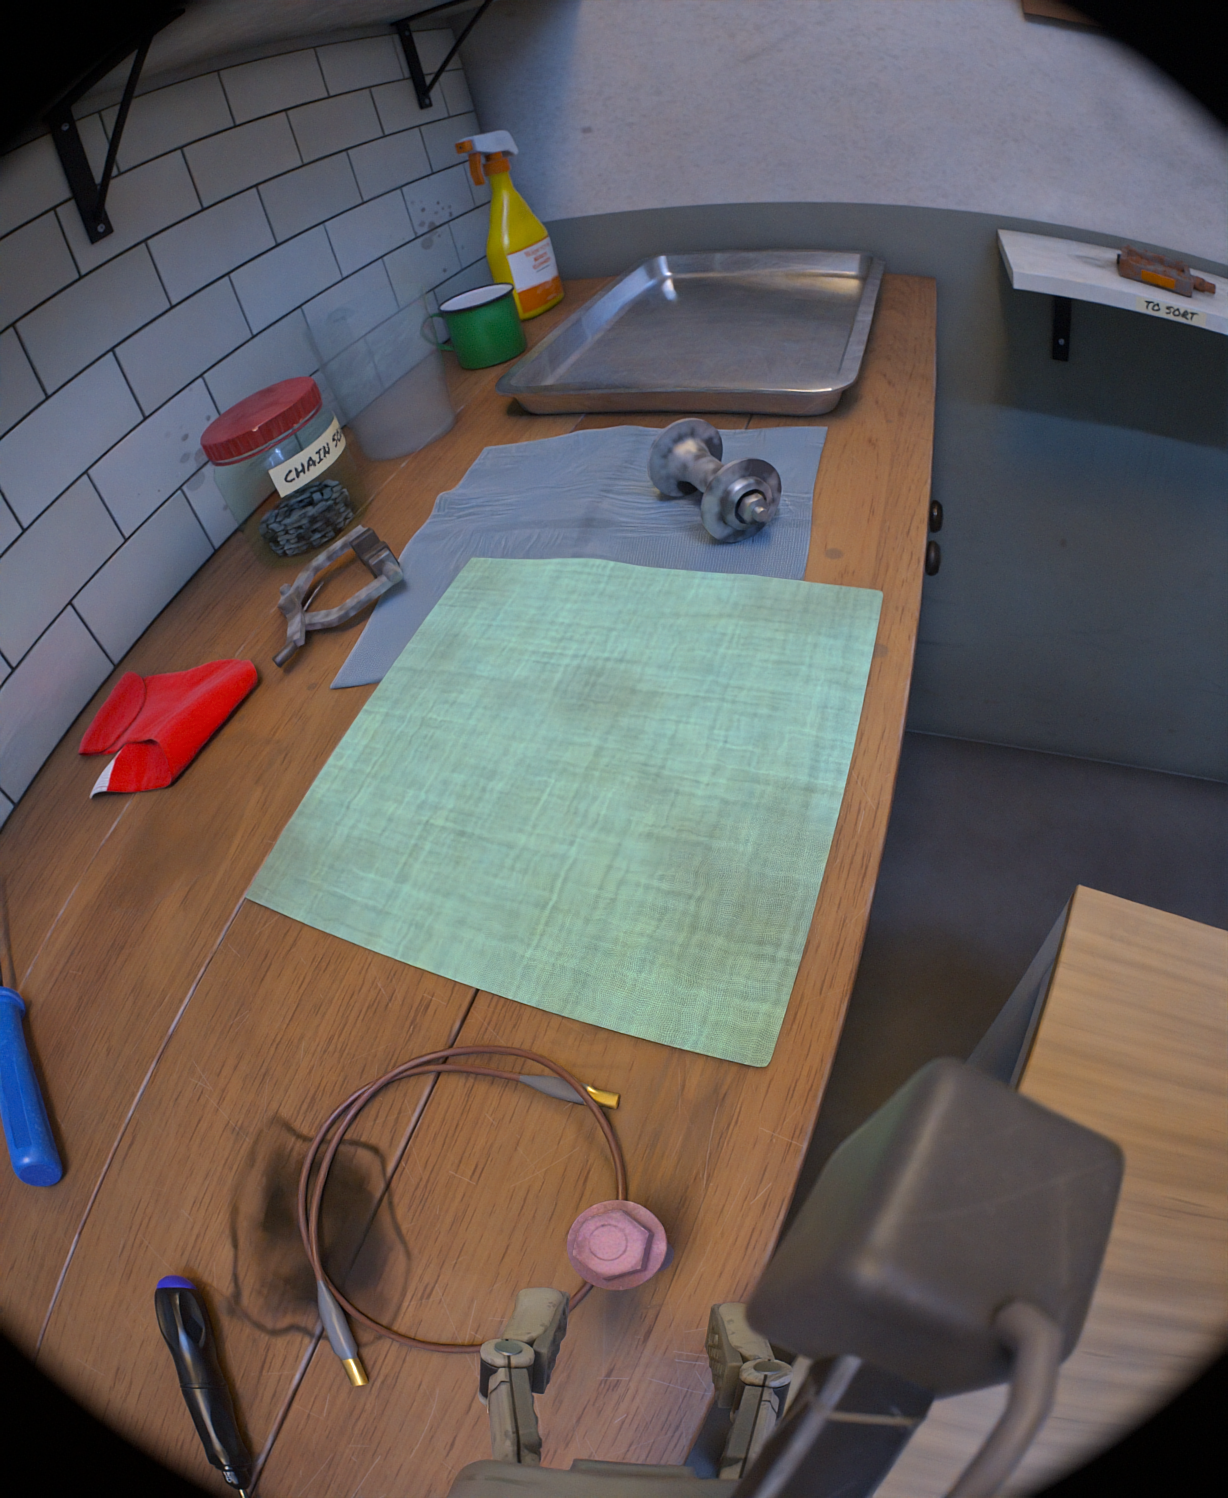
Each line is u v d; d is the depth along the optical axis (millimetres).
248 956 348
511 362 786
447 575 520
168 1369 203
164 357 519
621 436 602
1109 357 777
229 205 519
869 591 428
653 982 304
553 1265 235
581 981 311
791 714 377
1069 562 1050
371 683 462
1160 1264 231
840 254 803
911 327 688
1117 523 960
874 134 679
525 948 326
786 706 381
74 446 462
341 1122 281
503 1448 90
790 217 815
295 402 502
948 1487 187
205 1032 322
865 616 415
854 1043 1110
